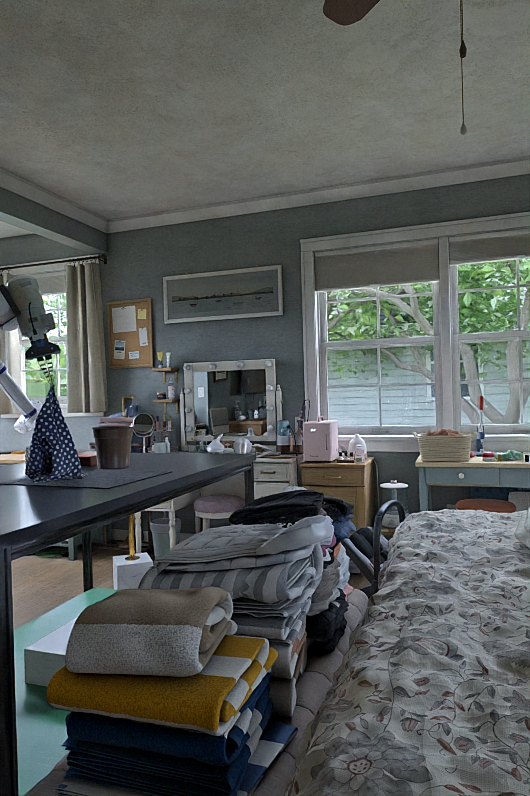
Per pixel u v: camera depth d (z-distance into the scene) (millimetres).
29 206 3813
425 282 3876
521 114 3012
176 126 3025
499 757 744
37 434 1861
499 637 1105
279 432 3954
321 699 1374
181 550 1368
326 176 3786
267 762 1090
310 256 4082
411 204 3860
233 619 1283
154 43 2314
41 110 2820
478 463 3264
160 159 3437
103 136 3116
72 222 4234
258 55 2416
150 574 1351
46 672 1905
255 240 4229
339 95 2760
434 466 3344
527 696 880
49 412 1890
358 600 2004
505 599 1301
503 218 3663
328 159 3511
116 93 2683
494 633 1128
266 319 4212
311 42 2338
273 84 2644
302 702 1336
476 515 2113
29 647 1944
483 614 1200
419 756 746
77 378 4661
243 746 1017
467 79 2654
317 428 3712
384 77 2615
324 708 987
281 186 3943
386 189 3897
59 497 1588
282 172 3694
